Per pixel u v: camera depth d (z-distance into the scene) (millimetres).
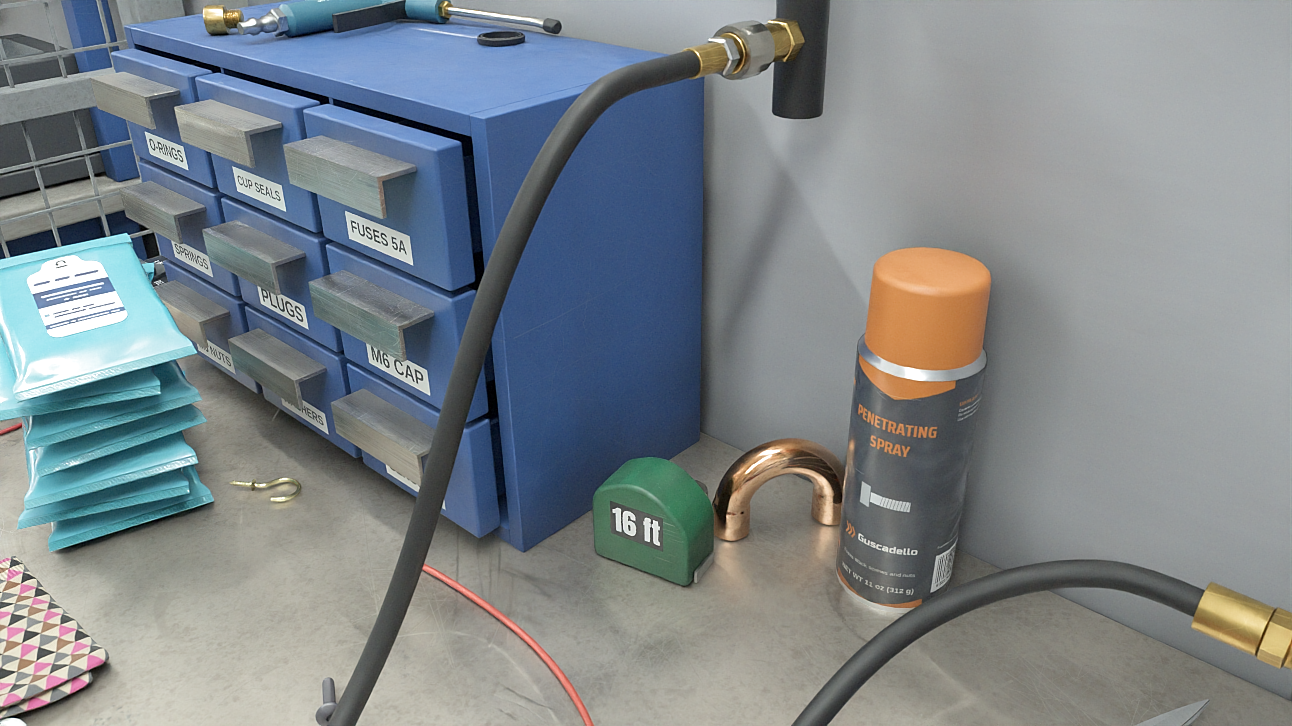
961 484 544
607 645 554
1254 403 478
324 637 562
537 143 527
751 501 669
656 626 567
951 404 509
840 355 639
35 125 1163
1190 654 548
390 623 461
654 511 580
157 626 570
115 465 625
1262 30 421
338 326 585
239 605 585
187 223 744
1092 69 473
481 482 599
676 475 596
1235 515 503
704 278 695
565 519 645
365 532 644
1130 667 534
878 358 516
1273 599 505
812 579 600
